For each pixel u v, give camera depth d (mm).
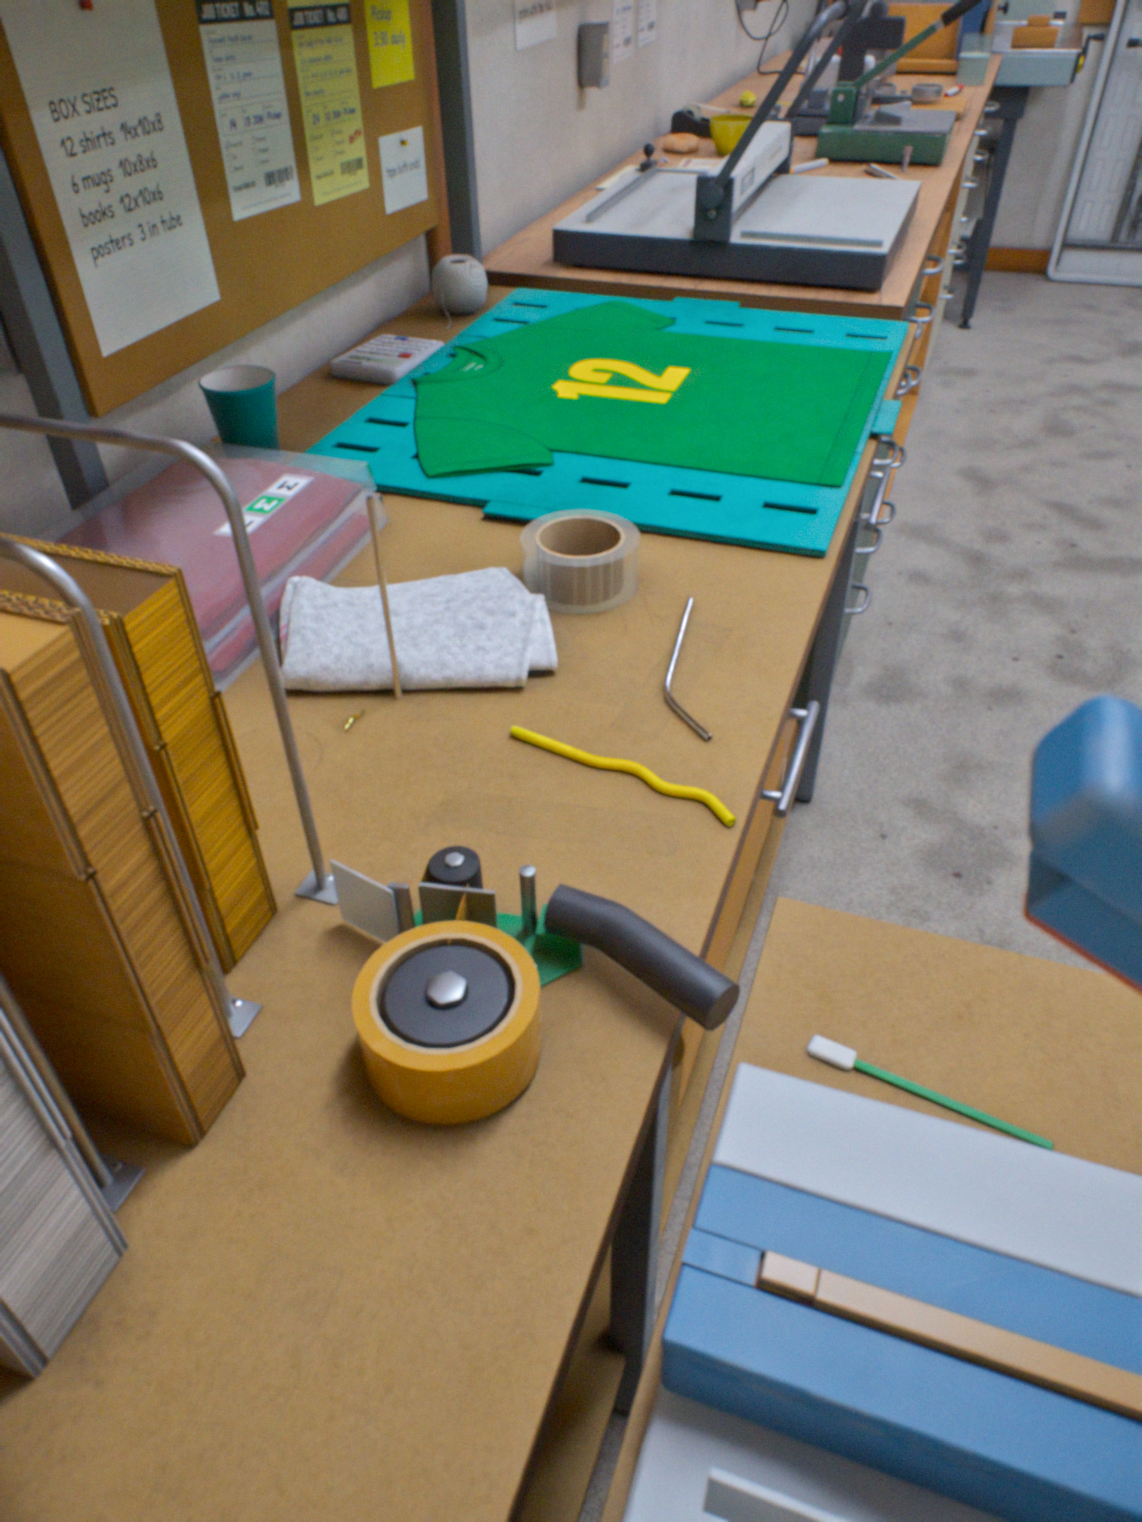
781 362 1408
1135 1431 399
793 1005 633
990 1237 458
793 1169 483
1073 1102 582
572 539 1024
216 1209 543
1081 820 235
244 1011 634
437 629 897
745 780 791
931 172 2302
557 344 1476
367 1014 566
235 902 646
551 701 870
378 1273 516
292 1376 482
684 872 719
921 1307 428
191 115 1113
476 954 598
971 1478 405
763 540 1049
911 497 3142
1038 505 3088
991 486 3187
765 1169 483
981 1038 614
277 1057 611
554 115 2087
